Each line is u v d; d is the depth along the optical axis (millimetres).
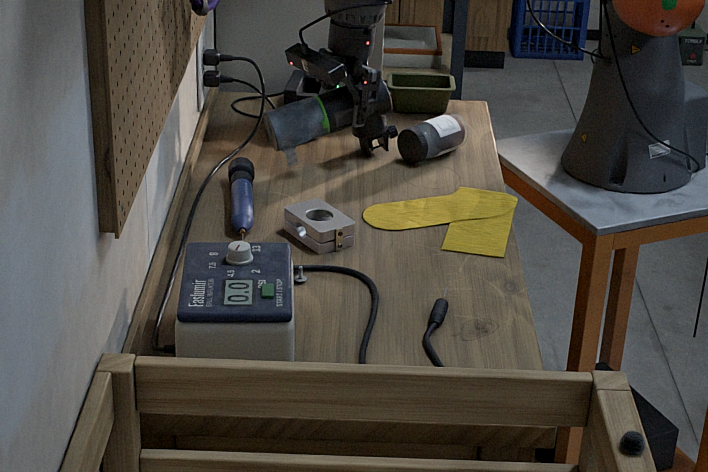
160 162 1779
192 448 1518
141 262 1649
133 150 1434
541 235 3884
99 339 1389
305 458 1431
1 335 996
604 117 2271
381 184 2037
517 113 4793
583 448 1412
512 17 5468
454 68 3607
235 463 1425
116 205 1347
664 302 3538
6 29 979
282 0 2338
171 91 1710
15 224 1026
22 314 1058
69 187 1216
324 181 2040
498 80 5112
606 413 1312
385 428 1463
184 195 1954
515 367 1567
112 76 1295
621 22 2261
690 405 3088
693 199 2263
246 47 2381
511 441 1469
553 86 5071
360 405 1386
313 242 1820
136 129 1448
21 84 1028
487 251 1835
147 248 1693
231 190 1943
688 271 3706
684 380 3186
